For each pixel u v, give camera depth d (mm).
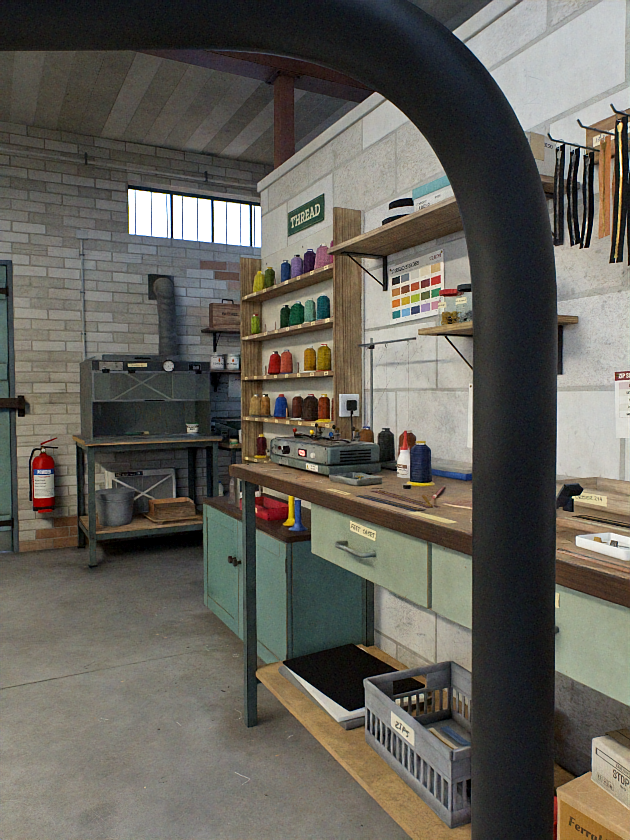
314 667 2076
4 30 221
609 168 1340
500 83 1775
